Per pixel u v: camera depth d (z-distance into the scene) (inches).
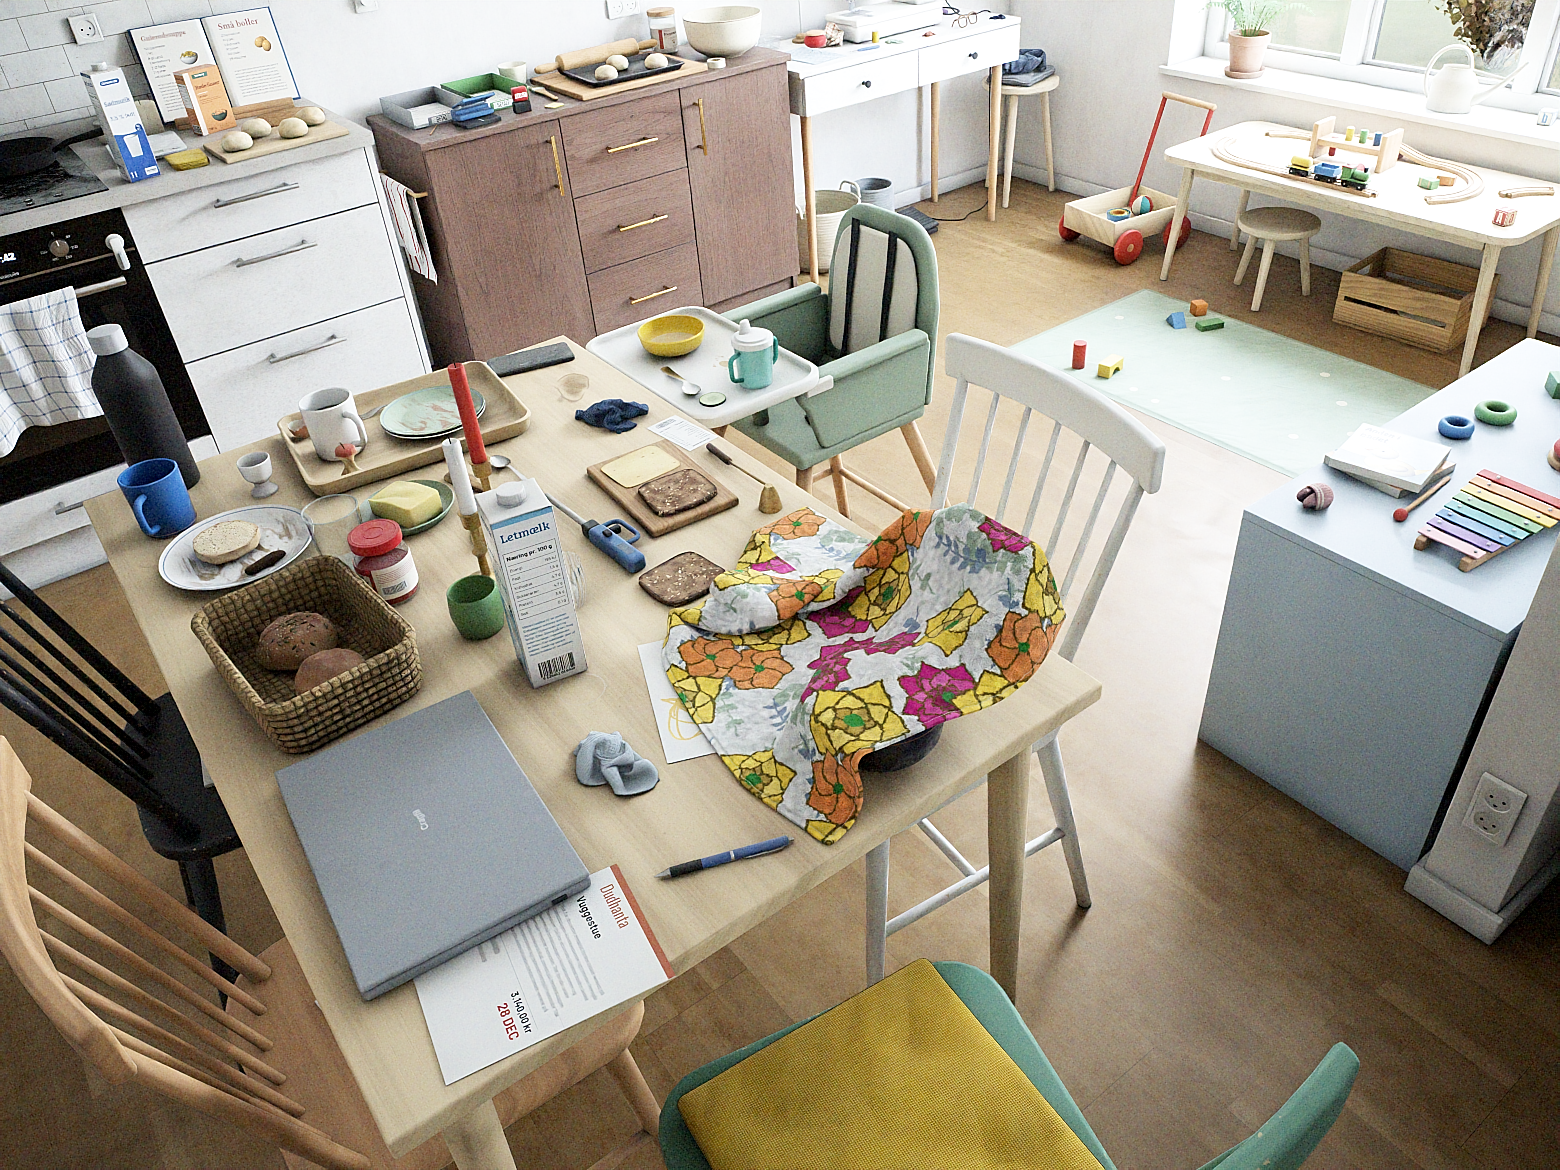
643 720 51.28
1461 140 137.33
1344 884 76.57
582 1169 64.67
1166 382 133.64
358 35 128.75
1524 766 65.68
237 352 114.37
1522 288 138.54
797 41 158.01
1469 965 71.08
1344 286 140.81
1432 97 139.55
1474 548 69.10
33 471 108.02
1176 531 110.17
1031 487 118.05
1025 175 194.38
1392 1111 64.14
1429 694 70.04
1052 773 68.76
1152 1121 64.68
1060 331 146.32
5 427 102.23
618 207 139.20
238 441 118.38
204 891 64.28
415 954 40.97
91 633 108.67
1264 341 140.39
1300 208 157.53
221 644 55.79
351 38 128.46
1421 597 67.82
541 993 40.33
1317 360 135.57
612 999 39.95
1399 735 73.05
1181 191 149.66
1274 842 79.77
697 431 72.04
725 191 147.28
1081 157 184.09
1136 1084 66.48
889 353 83.67
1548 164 130.83
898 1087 47.45
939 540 51.51
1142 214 166.95
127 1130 68.23
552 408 75.93
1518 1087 64.70
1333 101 147.00
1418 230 127.64
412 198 127.43
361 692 51.32
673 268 147.80
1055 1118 46.09
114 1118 68.90
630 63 141.09
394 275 120.40
